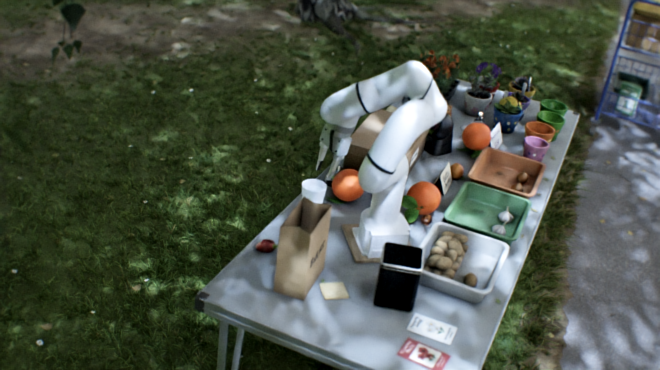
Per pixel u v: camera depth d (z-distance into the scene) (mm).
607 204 3825
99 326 2643
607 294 3140
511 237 2154
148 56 4874
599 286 3185
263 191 3569
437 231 2084
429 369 1658
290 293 1823
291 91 4621
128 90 4387
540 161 2567
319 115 4365
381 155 1774
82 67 4613
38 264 2902
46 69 4534
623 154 4377
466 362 1689
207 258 3067
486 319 1831
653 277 3285
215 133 4030
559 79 5354
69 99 4203
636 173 4177
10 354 2465
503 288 1948
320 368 2591
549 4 7158
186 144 3888
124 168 3612
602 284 3200
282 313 1772
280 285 1823
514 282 1975
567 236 3511
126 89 4396
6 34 4979
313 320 1762
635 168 4232
